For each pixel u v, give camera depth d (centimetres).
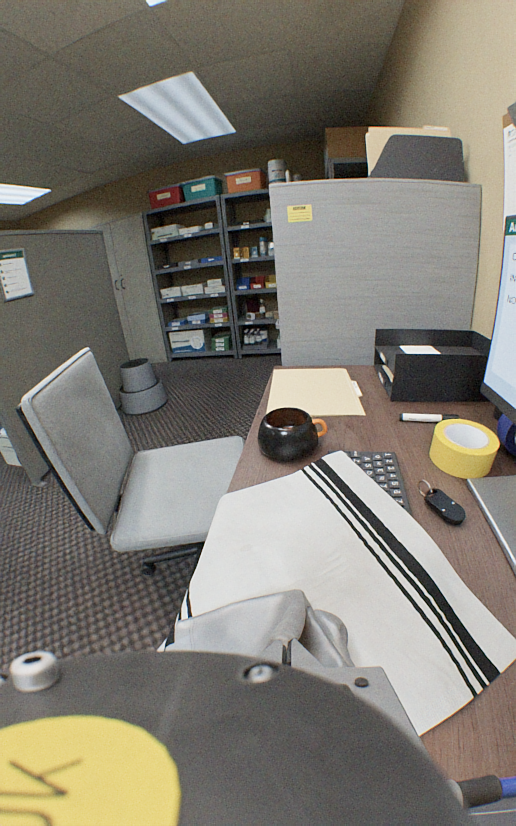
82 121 158.2
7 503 148.9
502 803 9.2
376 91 152.4
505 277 38.0
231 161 285.6
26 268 148.3
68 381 70.5
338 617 26.1
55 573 108.3
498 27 35.1
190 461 101.4
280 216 84.1
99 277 218.8
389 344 88.1
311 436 53.2
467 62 52.8
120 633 86.8
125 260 314.7
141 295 332.7
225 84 149.8
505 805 9.0
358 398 73.5
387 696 8.7
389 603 27.0
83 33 77.3
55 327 178.5
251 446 59.2
